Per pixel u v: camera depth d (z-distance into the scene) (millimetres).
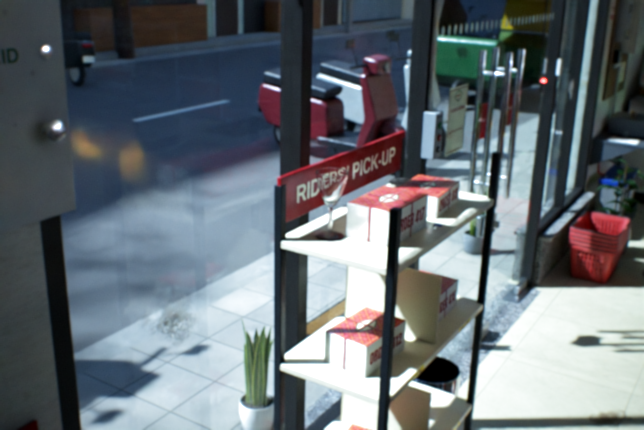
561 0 3956
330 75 8059
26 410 1350
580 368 3585
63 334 1400
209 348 3691
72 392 1447
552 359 3664
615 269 4787
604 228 4830
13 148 1073
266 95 7395
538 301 4310
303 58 1918
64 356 1412
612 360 3665
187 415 3135
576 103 4626
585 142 5205
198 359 3585
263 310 4114
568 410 3236
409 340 2034
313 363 1904
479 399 3308
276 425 1961
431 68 2604
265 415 2972
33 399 1360
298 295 2129
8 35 1030
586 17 4447
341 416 2269
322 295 4321
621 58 5424
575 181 5315
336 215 1984
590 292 4448
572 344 3817
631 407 3265
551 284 4550
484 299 2265
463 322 2146
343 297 4302
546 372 3543
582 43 4499
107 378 3396
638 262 4931
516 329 3966
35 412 1369
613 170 5530
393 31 6828
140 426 3049
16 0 1030
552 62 4068
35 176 1116
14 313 1288
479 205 2100
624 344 3827
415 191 2008
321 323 3958
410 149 2713
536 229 4370
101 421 3074
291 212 1807
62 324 1393
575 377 3504
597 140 5214
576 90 4592
